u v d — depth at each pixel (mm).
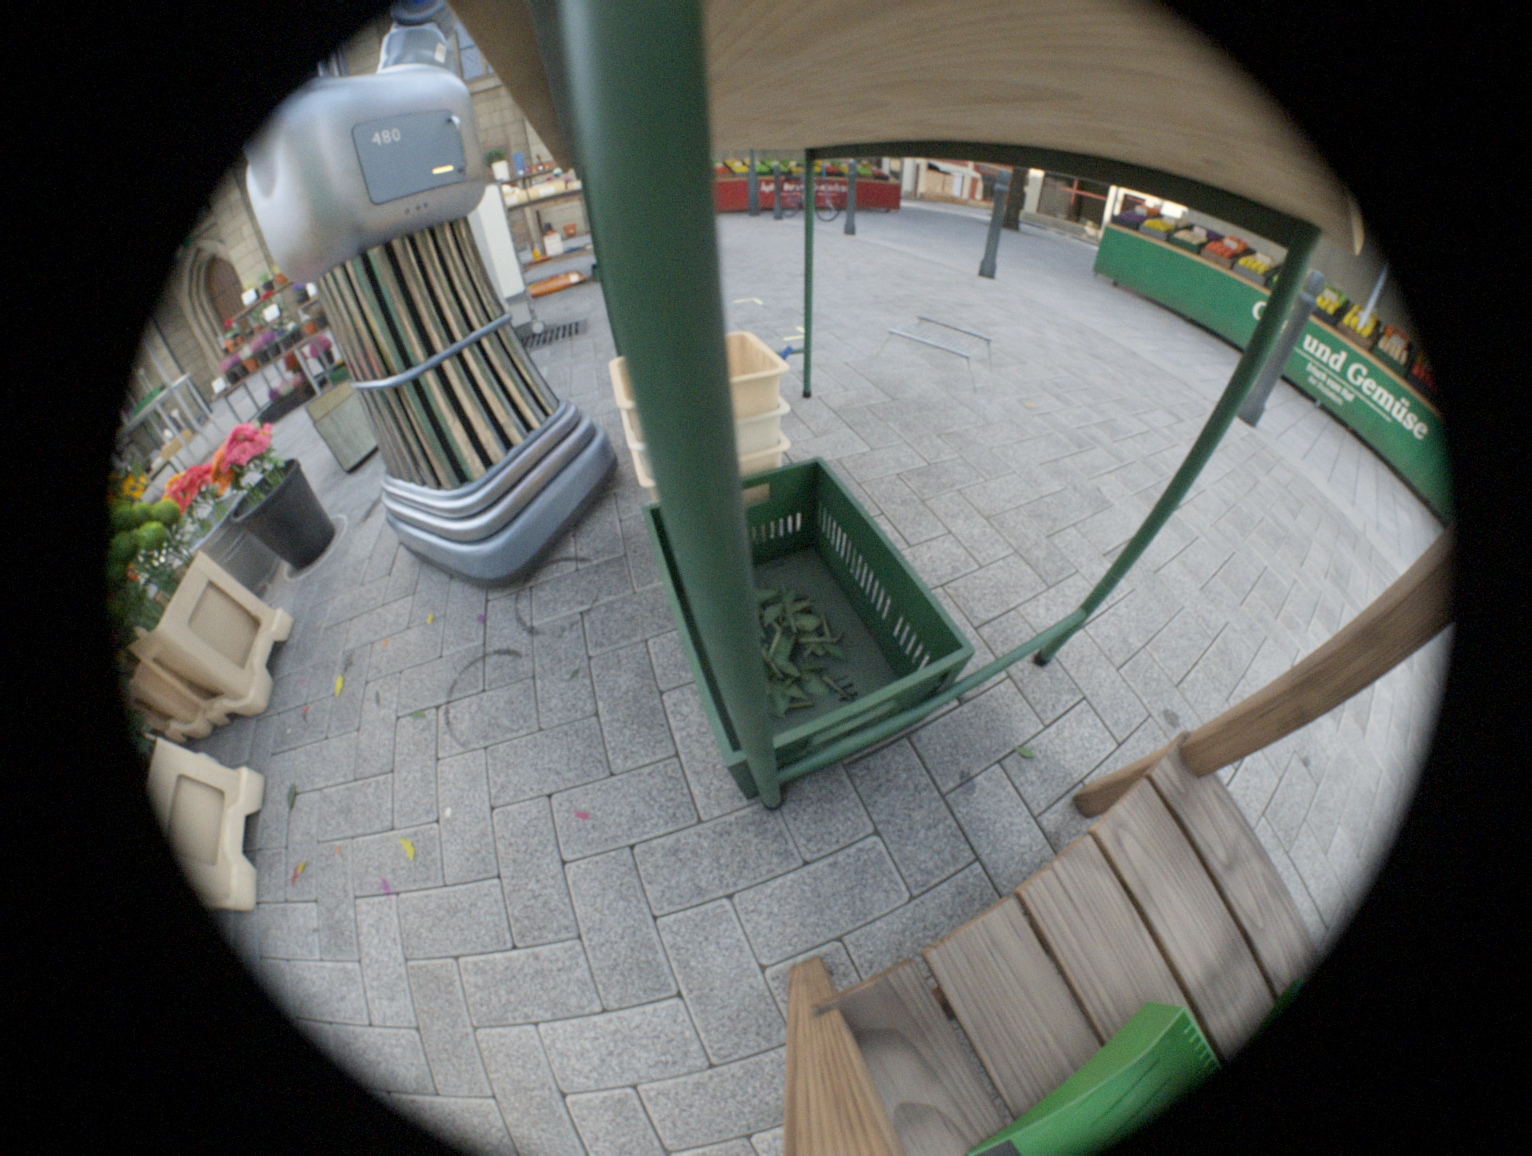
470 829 476
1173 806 286
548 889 435
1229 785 458
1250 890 201
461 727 587
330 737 534
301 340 1766
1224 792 279
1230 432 1334
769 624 723
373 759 521
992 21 80
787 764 423
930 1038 191
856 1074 118
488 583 734
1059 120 195
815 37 123
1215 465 1122
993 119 250
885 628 640
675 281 66
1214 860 236
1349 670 147
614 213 56
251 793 385
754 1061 300
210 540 577
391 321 459
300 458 1338
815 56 152
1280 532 884
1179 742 328
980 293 2387
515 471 714
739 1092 269
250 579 735
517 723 602
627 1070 278
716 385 87
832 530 719
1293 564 789
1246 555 820
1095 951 214
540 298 2635
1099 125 172
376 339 449
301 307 1668
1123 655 658
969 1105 144
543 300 2563
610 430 1176
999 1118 130
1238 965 155
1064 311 2334
